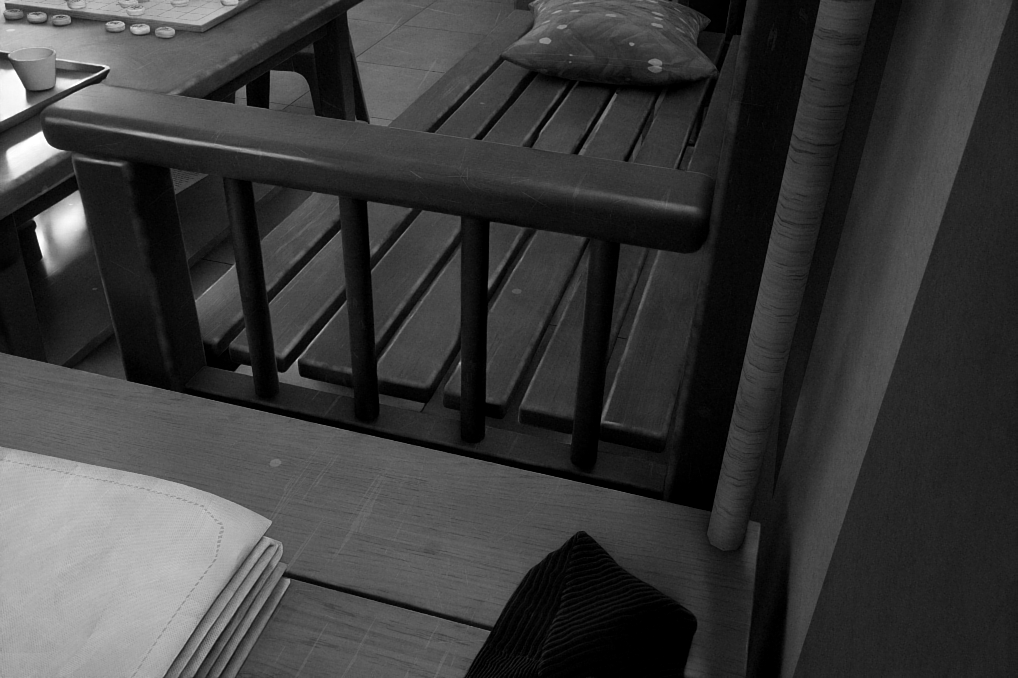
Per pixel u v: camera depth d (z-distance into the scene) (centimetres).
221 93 151.2
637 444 79.0
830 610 43.4
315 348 86.3
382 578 59.1
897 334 40.0
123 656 46.3
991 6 34.1
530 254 102.2
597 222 61.7
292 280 96.1
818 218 48.6
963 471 26.1
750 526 64.0
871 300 49.3
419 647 55.0
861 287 54.1
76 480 56.3
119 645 46.8
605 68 143.1
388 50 291.7
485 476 67.2
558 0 158.8
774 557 74.0
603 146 127.7
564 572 59.3
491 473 67.4
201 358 86.5
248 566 53.1
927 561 28.0
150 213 75.0
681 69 140.7
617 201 61.0
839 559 43.6
